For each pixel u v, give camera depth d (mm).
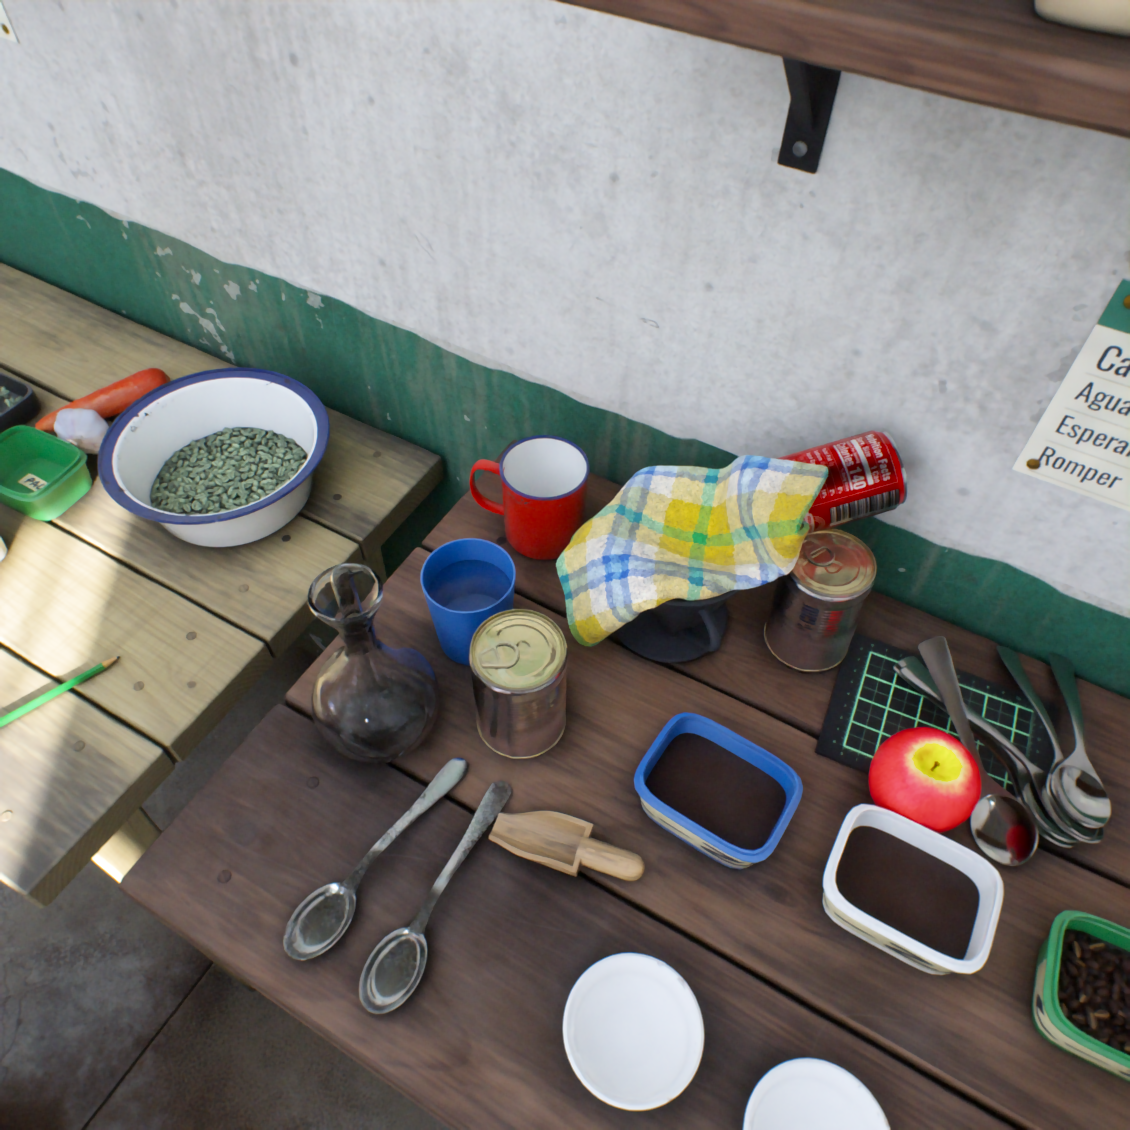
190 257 1058
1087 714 760
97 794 781
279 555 955
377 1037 594
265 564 947
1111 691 794
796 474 684
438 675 771
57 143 1036
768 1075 549
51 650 874
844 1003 613
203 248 1032
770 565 694
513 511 812
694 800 679
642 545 718
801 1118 565
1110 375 601
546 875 664
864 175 594
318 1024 599
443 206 802
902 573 824
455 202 791
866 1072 587
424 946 622
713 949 639
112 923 1457
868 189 599
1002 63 375
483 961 626
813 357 712
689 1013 578
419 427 1058
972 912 630
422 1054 588
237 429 1045
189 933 635
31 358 1152
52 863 743
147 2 814
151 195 1013
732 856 634
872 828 669
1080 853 683
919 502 758
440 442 1058
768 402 767
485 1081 579
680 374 795
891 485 687
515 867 668
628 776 715
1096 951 610
